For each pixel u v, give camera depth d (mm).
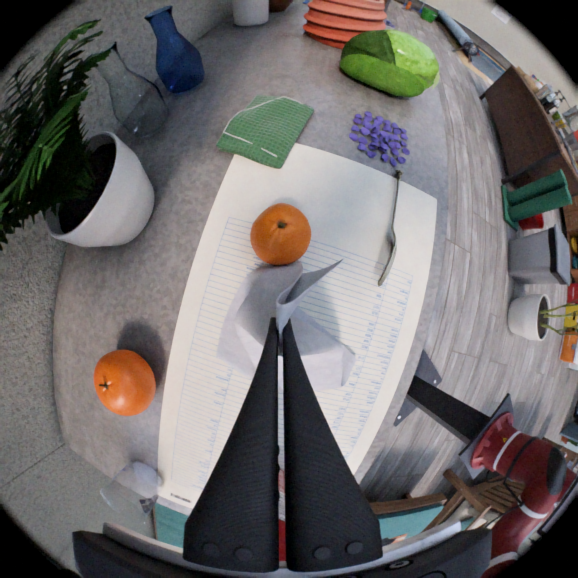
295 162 245
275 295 155
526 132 678
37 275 189
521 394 1080
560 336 1118
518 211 965
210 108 245
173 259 240
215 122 245
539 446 185
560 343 1118
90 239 162
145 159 241
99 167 161
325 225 244
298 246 202
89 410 230
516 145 843
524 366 1085
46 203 96
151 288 238
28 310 177
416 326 245
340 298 243
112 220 166
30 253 167
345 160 247
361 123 251
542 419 1095
